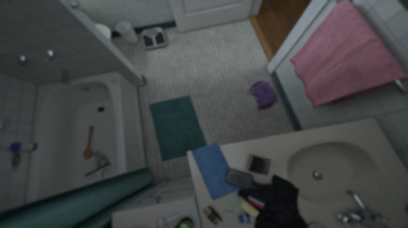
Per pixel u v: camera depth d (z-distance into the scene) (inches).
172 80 74.60
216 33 81.85
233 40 79.88
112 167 60.24
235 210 28.42
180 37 82.32
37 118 55.13
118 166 48.57
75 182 58.95
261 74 73.03
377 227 26.52
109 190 32.49
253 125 65.82
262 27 81.44
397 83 25.80
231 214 28.26
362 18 28.73
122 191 35.99
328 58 35.94
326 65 37.34
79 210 24.17
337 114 42.73
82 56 49.08
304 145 31.29
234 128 65.87
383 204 27.49
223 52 77.95
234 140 64.33
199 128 66.27
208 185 29.65
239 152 31.51
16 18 34.35
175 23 82.81
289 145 31.41
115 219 28.33
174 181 57.49
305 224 26.23
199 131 65.86
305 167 35.11
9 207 43.14
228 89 71.57
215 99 70.39
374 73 27.56
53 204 22.49
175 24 83.44
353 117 38.38
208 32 82.34
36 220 18.81
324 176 34.37
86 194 27.72
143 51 80.81
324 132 31.82
